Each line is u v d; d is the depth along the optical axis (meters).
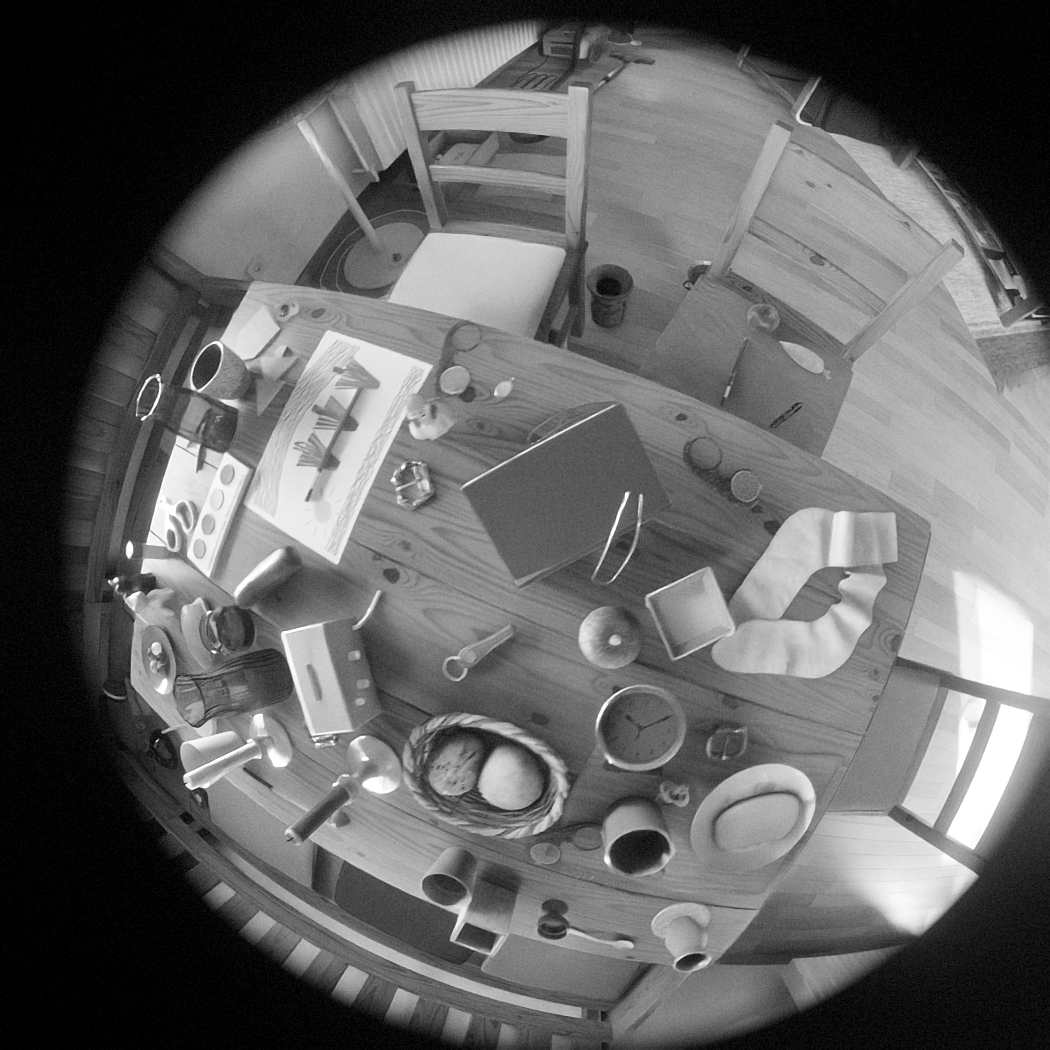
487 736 0.564
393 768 0.558
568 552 0.538
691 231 1.395
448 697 0.573
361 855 0.555
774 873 0.549
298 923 0.699
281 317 0.601
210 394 0.529
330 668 0.481
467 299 0.884
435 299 0.886
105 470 0.792
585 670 0.575
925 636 1.297
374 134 1.069
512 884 0.553
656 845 0.512
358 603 0.582
